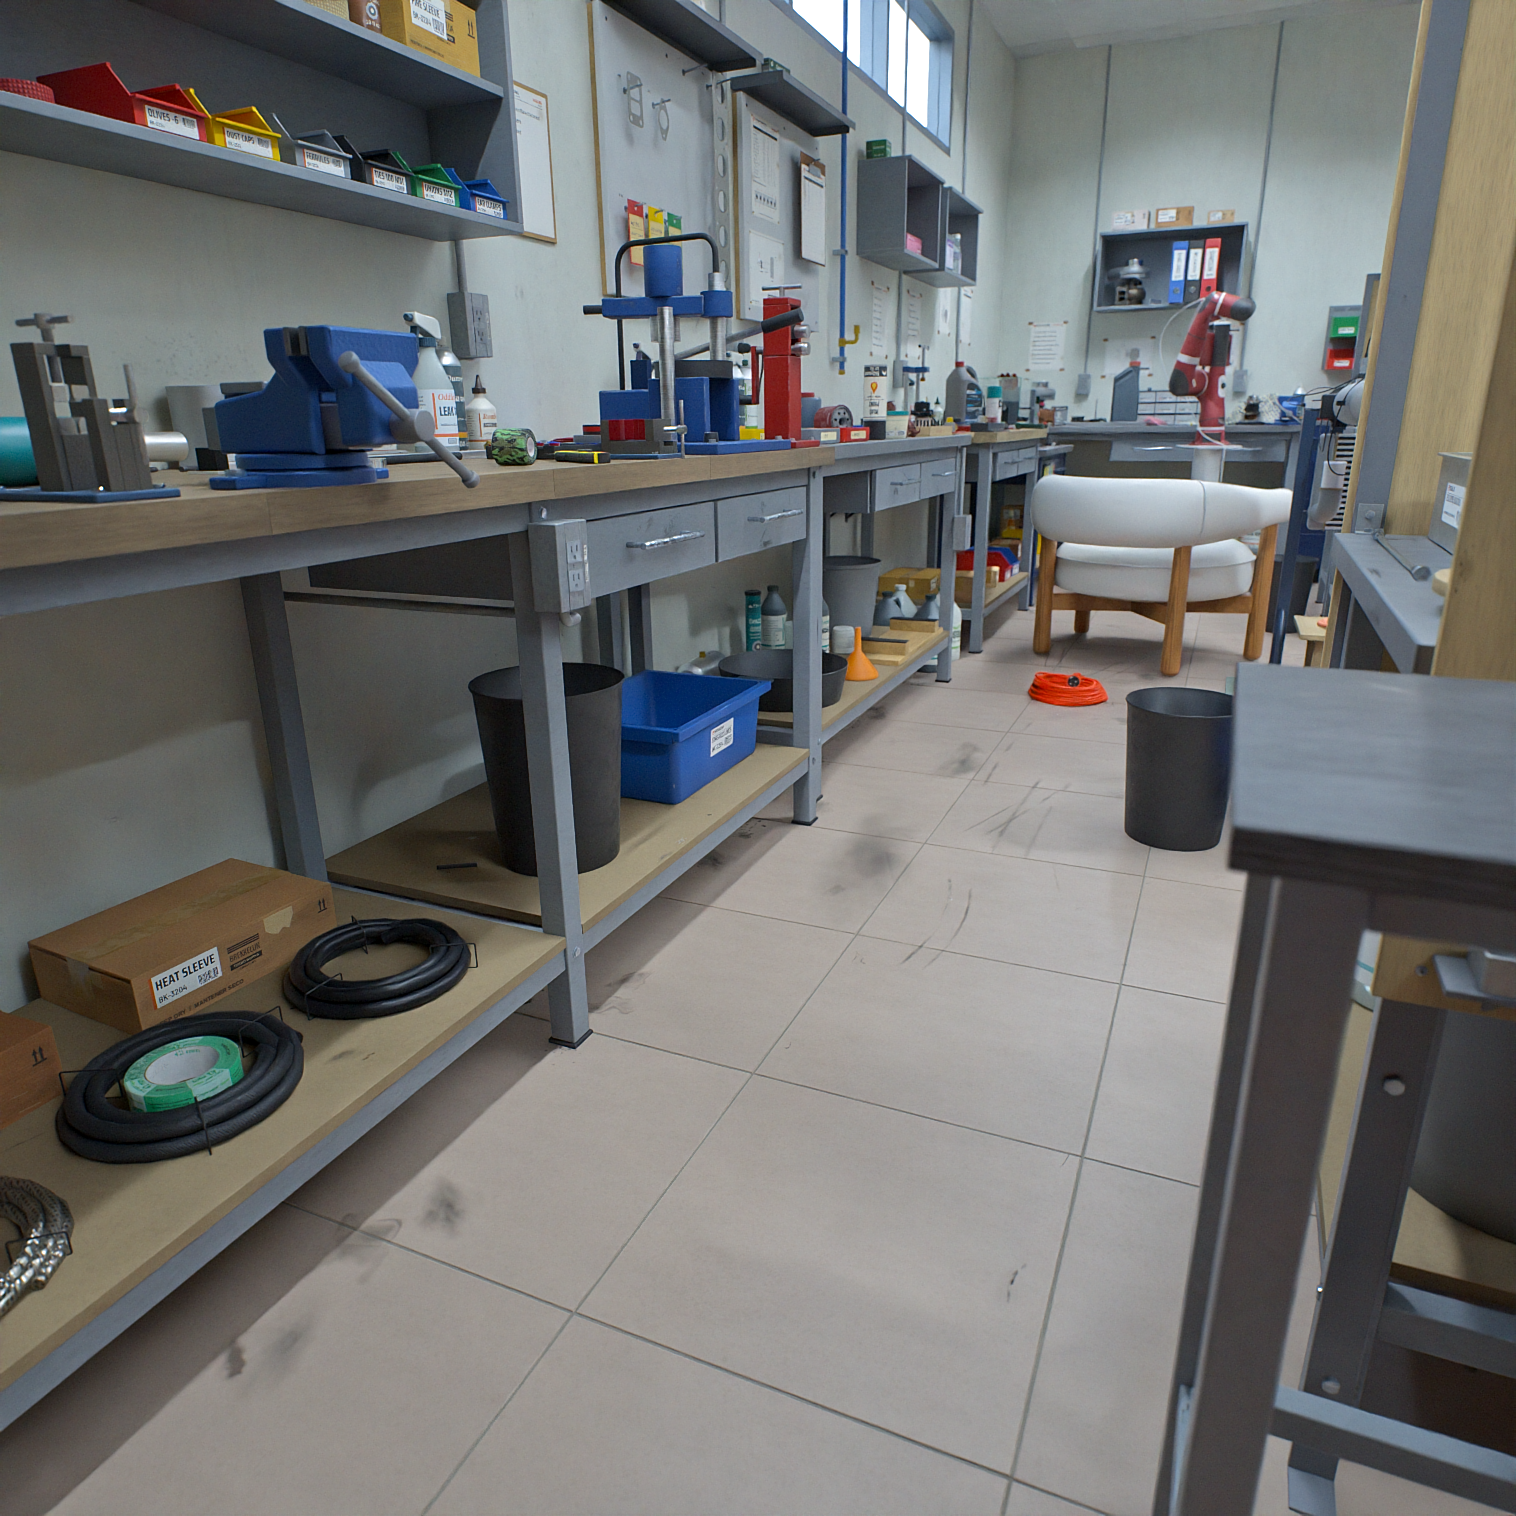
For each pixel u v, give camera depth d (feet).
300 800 5.844
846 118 11.301
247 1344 3.723
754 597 10.853
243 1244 4.182
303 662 6.098
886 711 11.679
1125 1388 3.513
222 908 4.960
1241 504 12.340
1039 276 21.224
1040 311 21.406
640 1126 4.860
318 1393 3.531
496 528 4.428
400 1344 3.718
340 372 3.252
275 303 5.639
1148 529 12.337
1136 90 19.622
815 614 7.996
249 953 4.840
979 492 13.820
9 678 4.607
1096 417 20.486
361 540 3.745
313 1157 3.874
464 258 6.832
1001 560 16.745
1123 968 6.206
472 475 3.650
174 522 2.948
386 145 6.139
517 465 4.917
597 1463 3.283
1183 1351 2.655
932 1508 3.133
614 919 5.734
